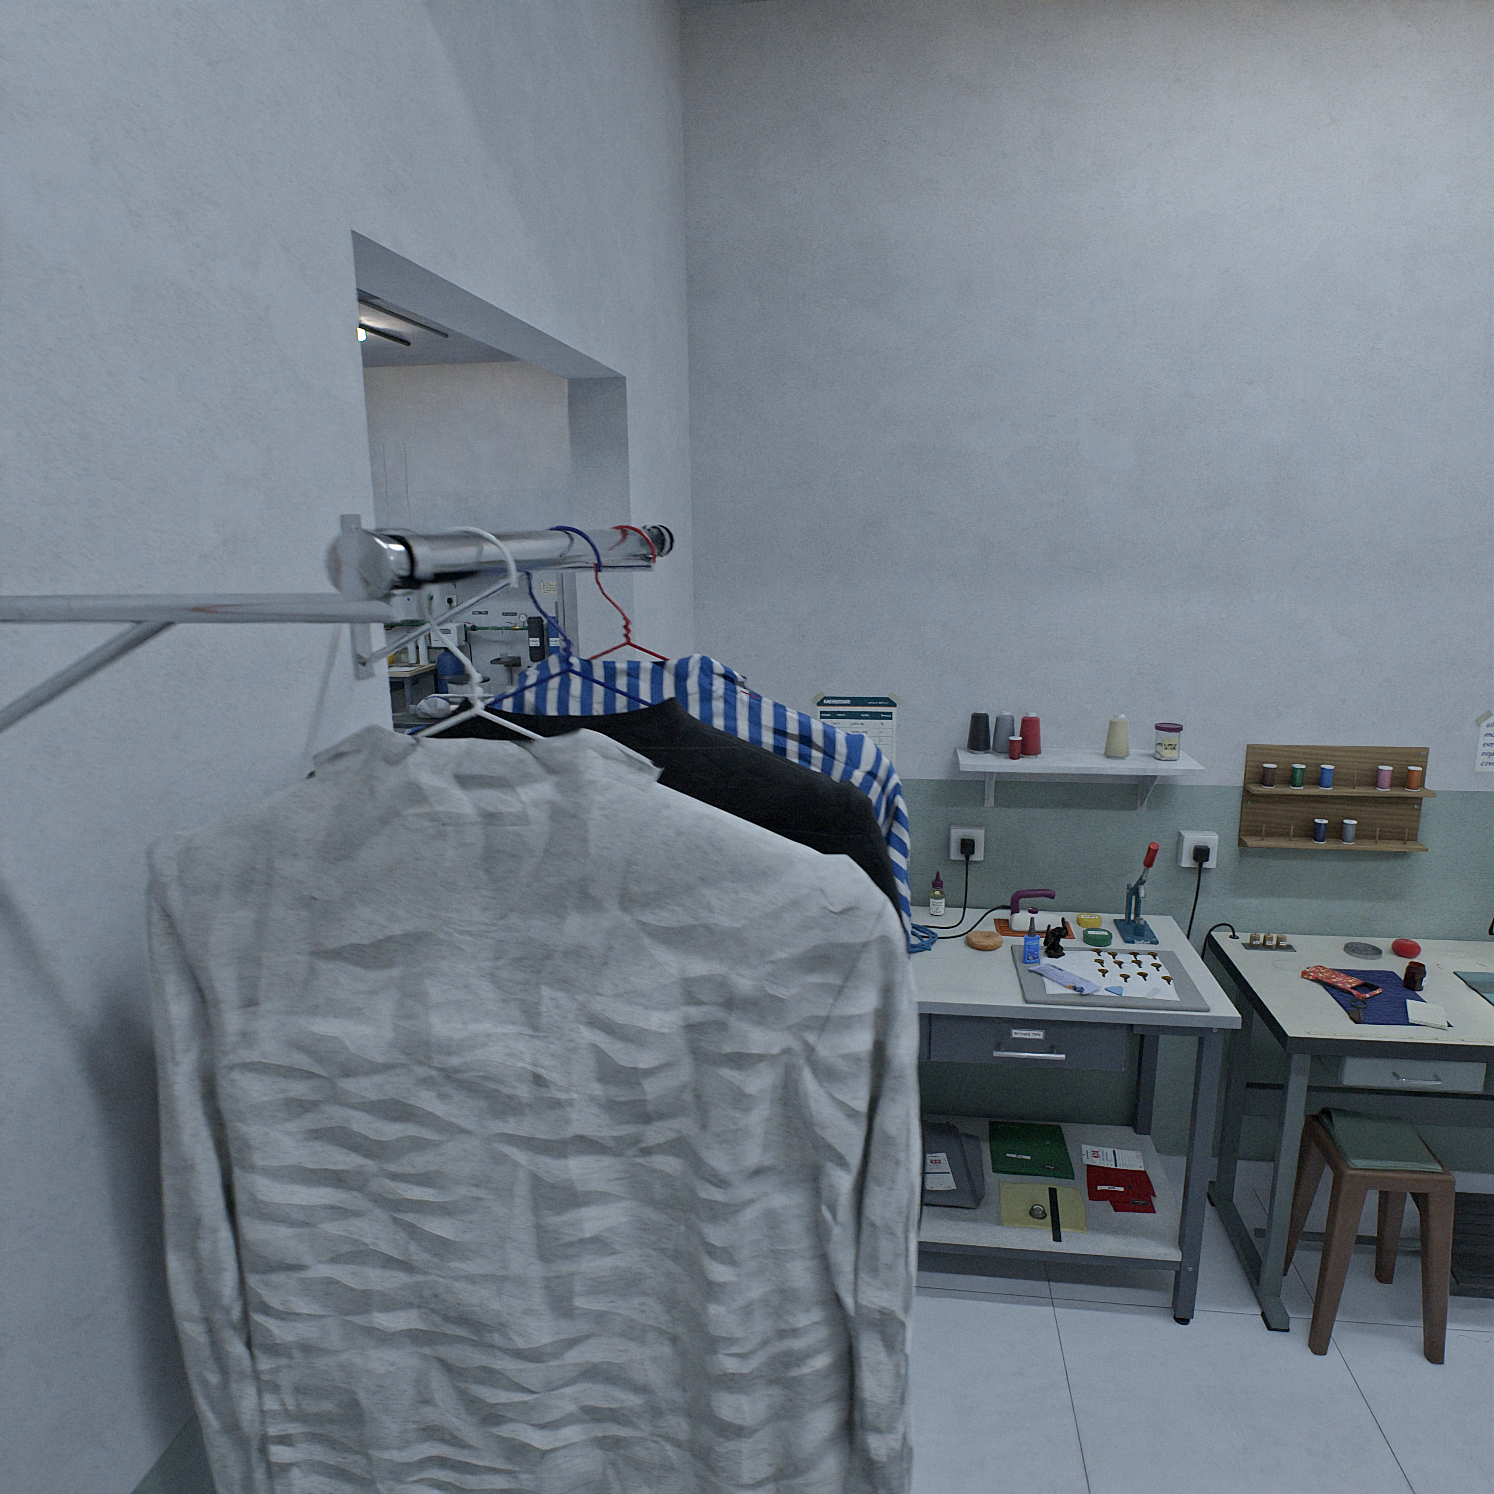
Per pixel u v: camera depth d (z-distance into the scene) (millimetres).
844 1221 569
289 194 865
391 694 8115
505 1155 592
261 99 822
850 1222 574
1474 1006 2201
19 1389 609
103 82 656
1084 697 2572
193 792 762
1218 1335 2273
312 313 905
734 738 695
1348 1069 2098
